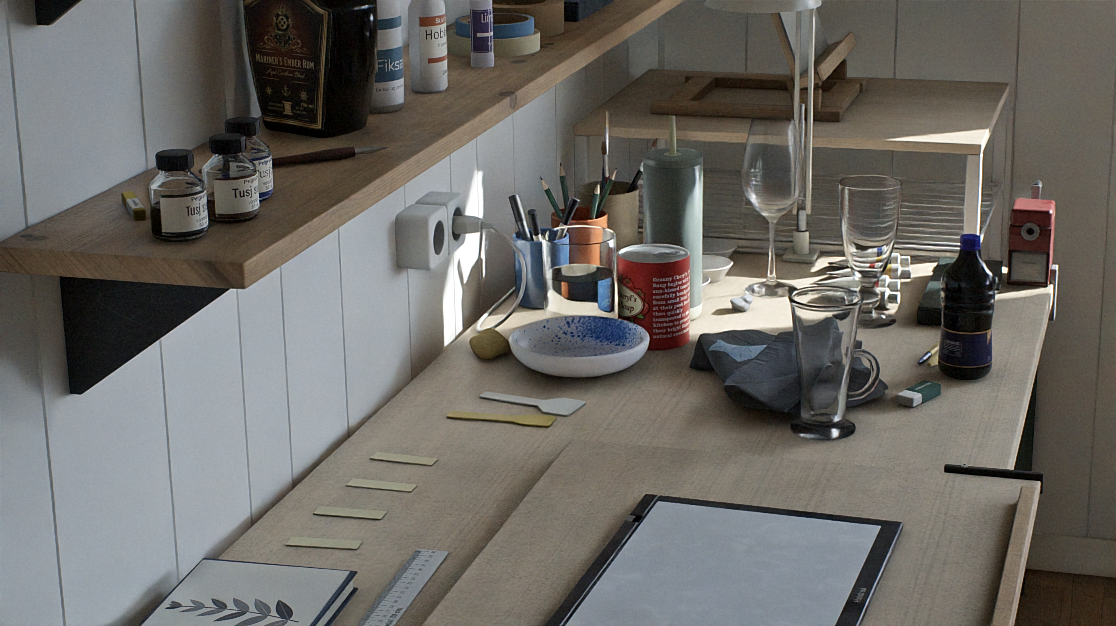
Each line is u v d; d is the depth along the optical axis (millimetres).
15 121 1574
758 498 2002
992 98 3116
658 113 3042
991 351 2374
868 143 2865
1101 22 3352
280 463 2103
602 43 2384
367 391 2324
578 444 2149
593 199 2696
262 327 2037
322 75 1860
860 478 2047
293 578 1836
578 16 2491
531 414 2288
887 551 1858
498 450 2183
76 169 1668
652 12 2602
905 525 1934
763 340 2500
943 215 3517
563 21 2421
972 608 1761
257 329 2026
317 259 2159
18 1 1567
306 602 1788
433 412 2299
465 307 2634
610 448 2137
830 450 2169
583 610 1750
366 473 2126
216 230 1580
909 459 2141
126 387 1775
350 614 1808
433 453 2178
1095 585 3580
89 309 1649
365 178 1736
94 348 1659
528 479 2104
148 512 1830
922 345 2499
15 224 1584
